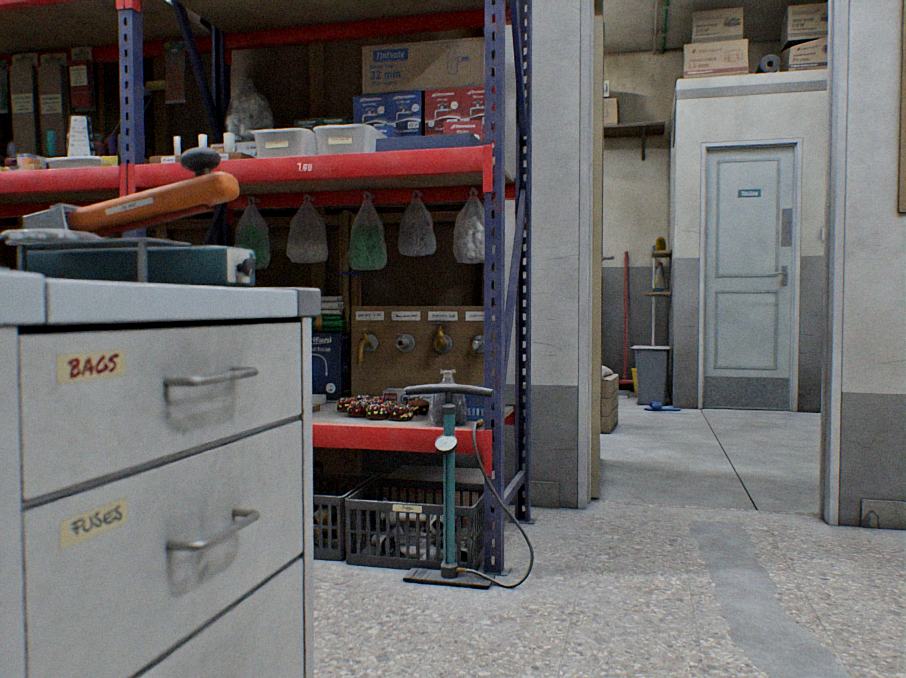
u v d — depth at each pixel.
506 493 2.382
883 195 2.597
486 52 2.130
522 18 2.686
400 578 2.155
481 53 2.560
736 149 5.610
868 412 2.635
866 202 2.610
